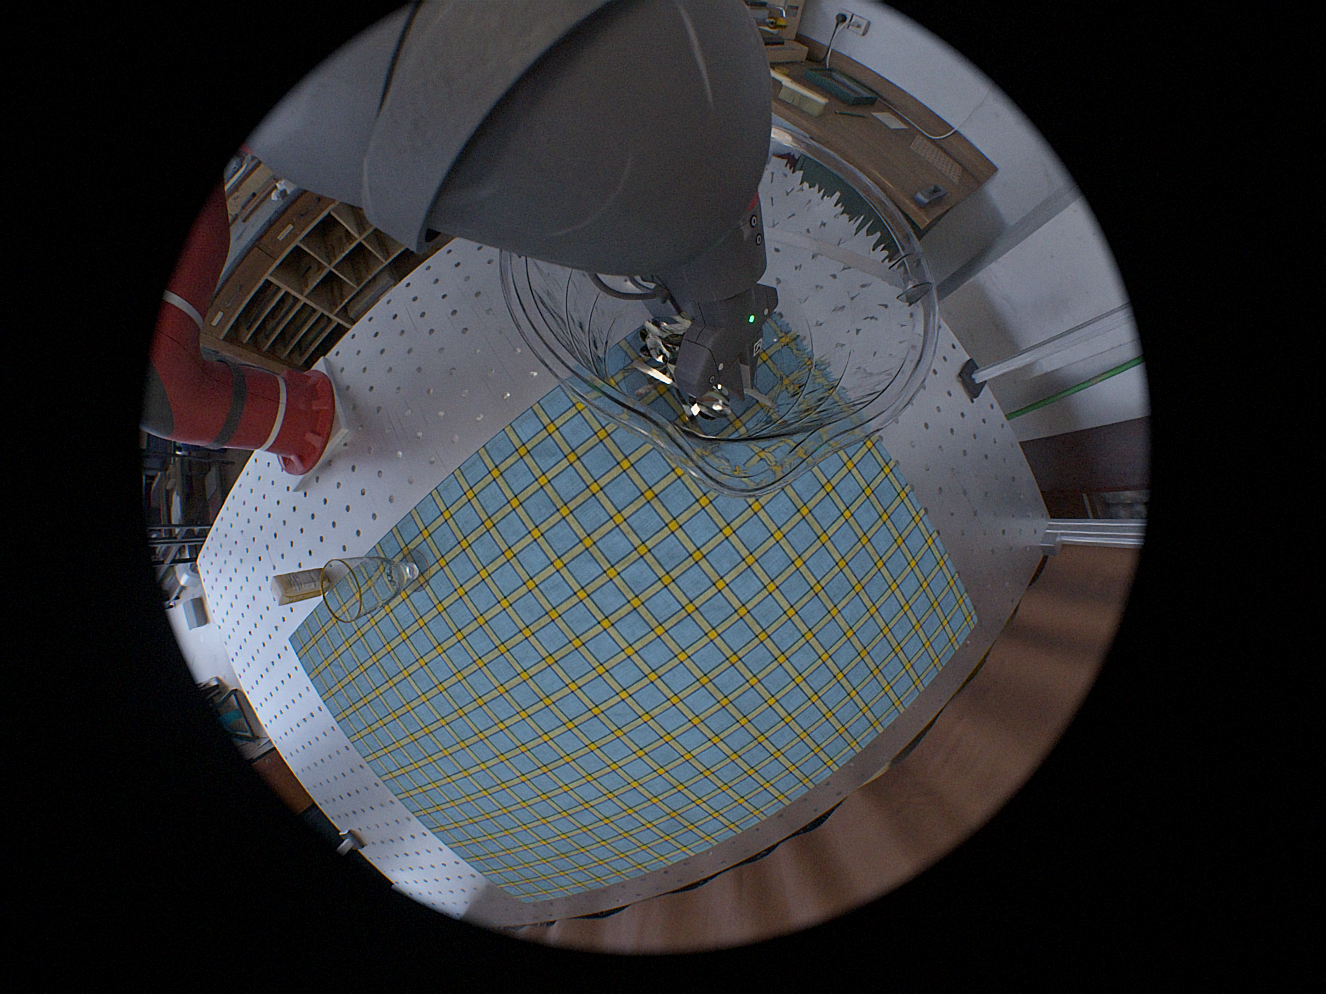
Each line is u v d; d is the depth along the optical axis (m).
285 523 0.400
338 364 0.439
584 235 0.055
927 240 0.971
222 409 0.215
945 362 0.427
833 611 0.372
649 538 0.392
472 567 0.387
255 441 0.288
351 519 0.397
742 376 0.327
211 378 0.195
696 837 0.311
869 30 0.456
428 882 0.264
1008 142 0.415
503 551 0.390
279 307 0.941
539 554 0.390
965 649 0.351
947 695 0.338
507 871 0.288
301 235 0.722
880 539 0.386
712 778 0.334
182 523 0.806
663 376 0.368
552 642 0.372
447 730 0.346
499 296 0.448
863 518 0.391
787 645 0.367
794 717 0.348
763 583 0.381
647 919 0.234
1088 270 0.264
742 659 0.366
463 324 0.442
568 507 0.398
